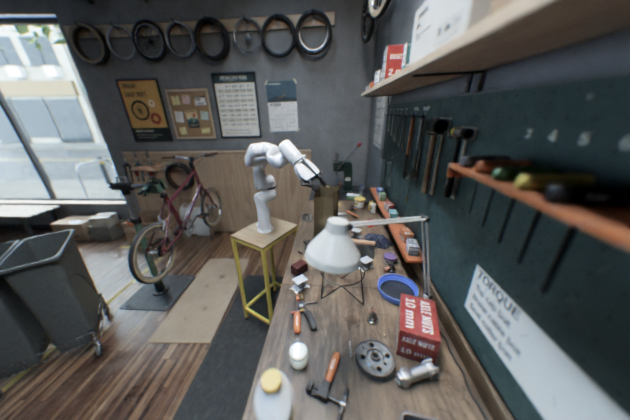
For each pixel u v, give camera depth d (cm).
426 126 96.8
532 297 52.8
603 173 39.9
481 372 69.7
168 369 169.6
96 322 184.0
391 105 176.1
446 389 72.0
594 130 41.3
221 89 281.9
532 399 53.5
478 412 66.8
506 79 64.5
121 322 209.5
